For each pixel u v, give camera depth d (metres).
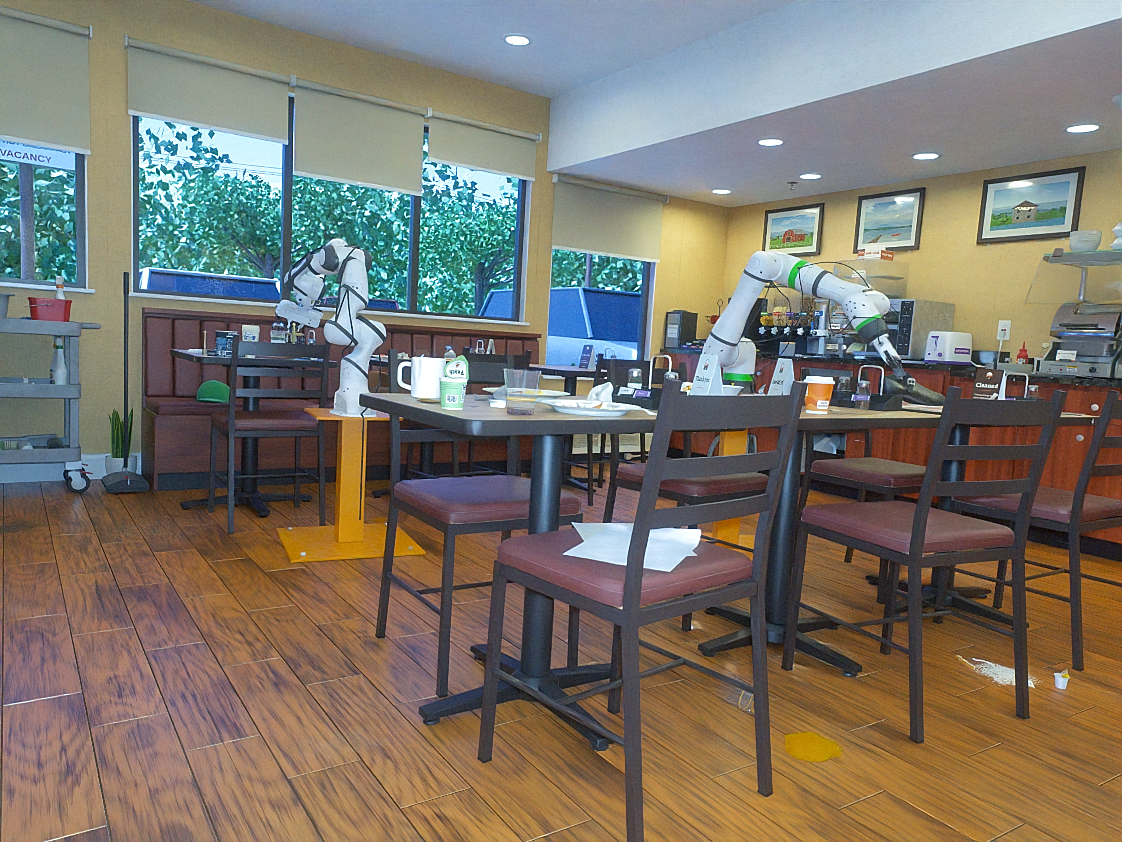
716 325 3.453
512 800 1.600
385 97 5.133
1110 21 2.889
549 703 1.576
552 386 6.079
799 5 3.977
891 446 4.922
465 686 2.100
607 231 6.176
